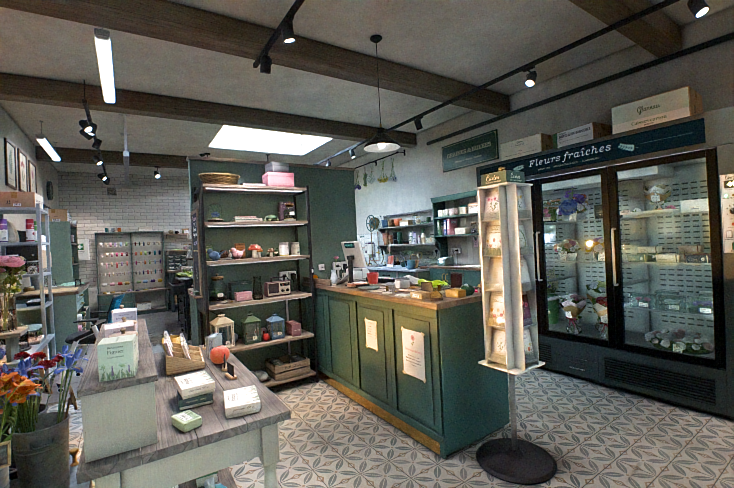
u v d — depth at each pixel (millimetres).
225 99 4146
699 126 2372
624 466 1946
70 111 4201
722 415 2363
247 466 2143
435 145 5550
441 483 1909
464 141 5058
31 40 2759
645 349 2689
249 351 3431
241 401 1151
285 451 2286
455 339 2190
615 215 2828
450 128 5281
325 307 3336
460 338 2214
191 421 1047
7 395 1166
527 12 2771
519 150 3747
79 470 864
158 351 4714
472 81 4001
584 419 2472
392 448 2263
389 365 2542
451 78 3901
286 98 4217
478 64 3604
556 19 2878
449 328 2165
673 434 2213
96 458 906
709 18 2867
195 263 3066
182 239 8364
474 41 3167
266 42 2790
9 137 4172
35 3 2074
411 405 2368
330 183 3954
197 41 2595
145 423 968
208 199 3271
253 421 1087
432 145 5604
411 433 2360
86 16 2230
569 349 3178
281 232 3637
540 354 3403
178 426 1050
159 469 991
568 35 3124
